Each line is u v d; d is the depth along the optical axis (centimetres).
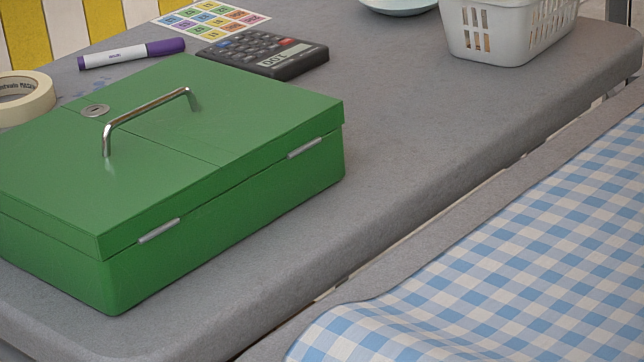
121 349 94.5
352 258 108.9
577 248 97.2
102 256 94.9
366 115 128.7
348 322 86.4
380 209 110.9
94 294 98.2
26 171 104.8
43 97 135.3
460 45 138.7
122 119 106.1
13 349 126.7
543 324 88.4
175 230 100.3
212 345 97.4
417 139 122.6
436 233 102.2
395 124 126.1
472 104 128.9
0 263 107.8
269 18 157.1
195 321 97.1
